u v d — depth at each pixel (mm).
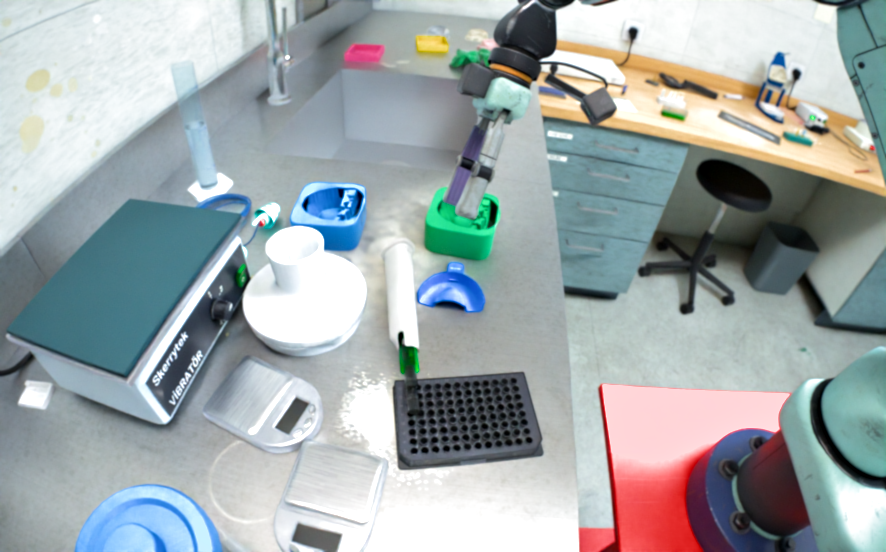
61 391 365
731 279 1983
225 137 767
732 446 430
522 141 822
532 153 789
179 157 679
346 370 430
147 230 403
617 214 1468
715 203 2056
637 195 1408
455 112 1118
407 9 1647
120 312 324
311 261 404
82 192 475
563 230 1542
